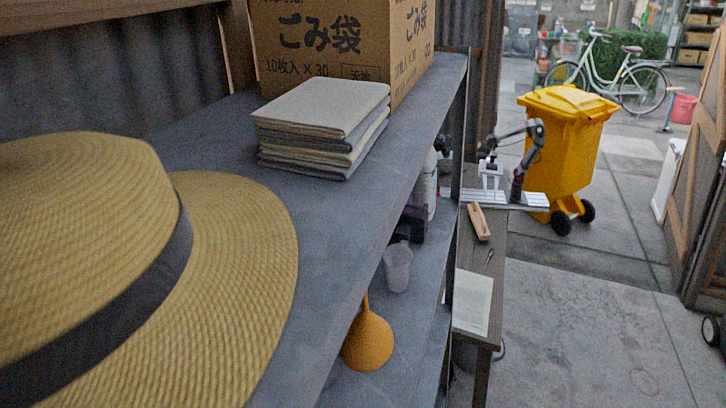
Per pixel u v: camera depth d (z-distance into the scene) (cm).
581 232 326.8
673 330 242.2
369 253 35.0
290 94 53.7
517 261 296.4
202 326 26.4
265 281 30.9
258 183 44.9
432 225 108.6
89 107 58.0
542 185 327.3
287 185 45.2
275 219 38.4
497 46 243.8
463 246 187.6
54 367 21.4
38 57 50.9
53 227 21.7
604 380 214.0
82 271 22.3
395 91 65.2
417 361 72.6
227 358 25.0
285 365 25.5
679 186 301.9
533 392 208.3
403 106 68.2
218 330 26.5
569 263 294.4
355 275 32.6
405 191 46.4
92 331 22.7
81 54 56.6
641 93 536.7
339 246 35.8
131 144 30.4
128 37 63.2
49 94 52.6
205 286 29.1
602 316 251.6
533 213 343.9
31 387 20.8
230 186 43.4
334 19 61.2
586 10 843.4
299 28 63.8
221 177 45.6
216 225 35.6
